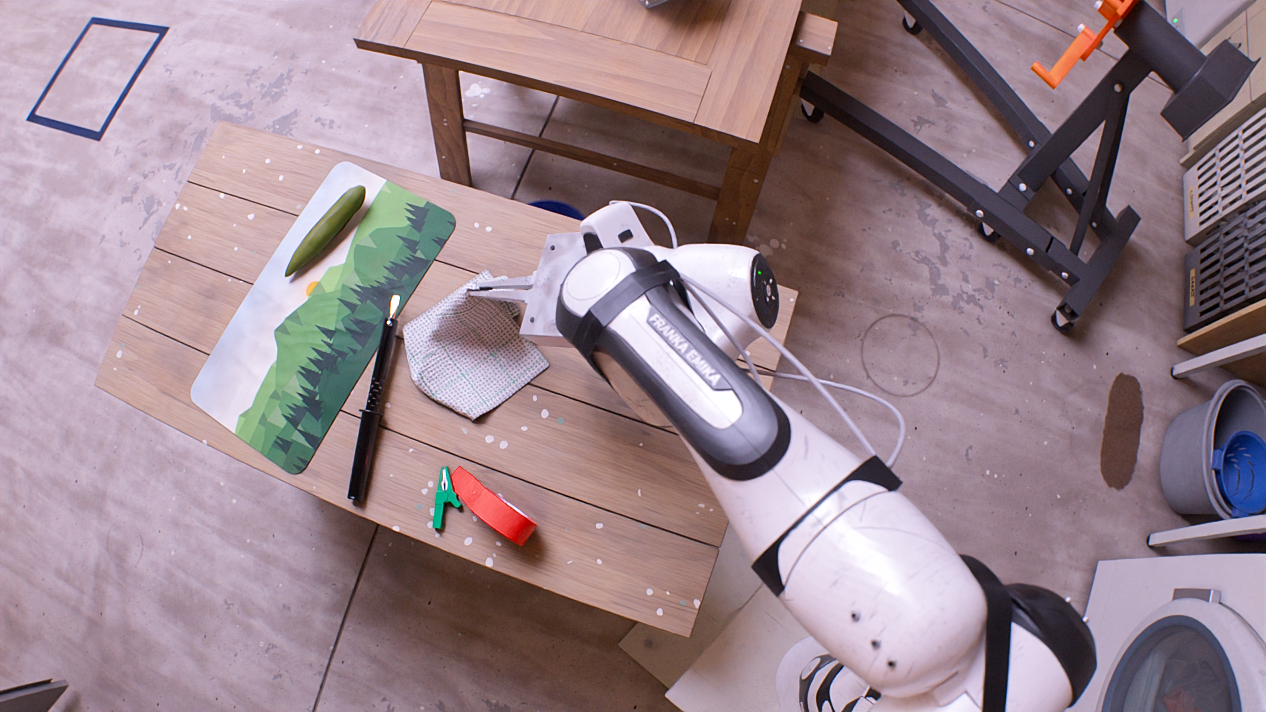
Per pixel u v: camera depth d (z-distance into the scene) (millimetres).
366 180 1081
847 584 412
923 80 2049
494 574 1696
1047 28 2125
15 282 1920
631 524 947
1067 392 1791
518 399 992
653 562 934
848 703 743
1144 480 1719
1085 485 1723
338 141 2009
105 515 1726
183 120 2052
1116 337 1830
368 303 1028
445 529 947
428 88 1669
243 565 1698
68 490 1743
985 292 1868
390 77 2064
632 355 536
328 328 1019
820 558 430
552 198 1947
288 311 1027
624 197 1946
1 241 1963
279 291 1035
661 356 525
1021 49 2094
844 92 1863
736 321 639
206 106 2063
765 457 462
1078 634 400
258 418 985
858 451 1762
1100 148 1455
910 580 395
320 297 1032
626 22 1244
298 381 999
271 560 1702
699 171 1965
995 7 2142
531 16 1250
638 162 1973
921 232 1915
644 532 944
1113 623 1458
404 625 1663
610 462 968
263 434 979
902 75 2053
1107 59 2099
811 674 911
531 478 964
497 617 1669
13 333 1873
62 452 1772
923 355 1824
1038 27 2125
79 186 2005
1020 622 409
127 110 2077
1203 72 1060
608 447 974
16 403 1811
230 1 2184
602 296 566
